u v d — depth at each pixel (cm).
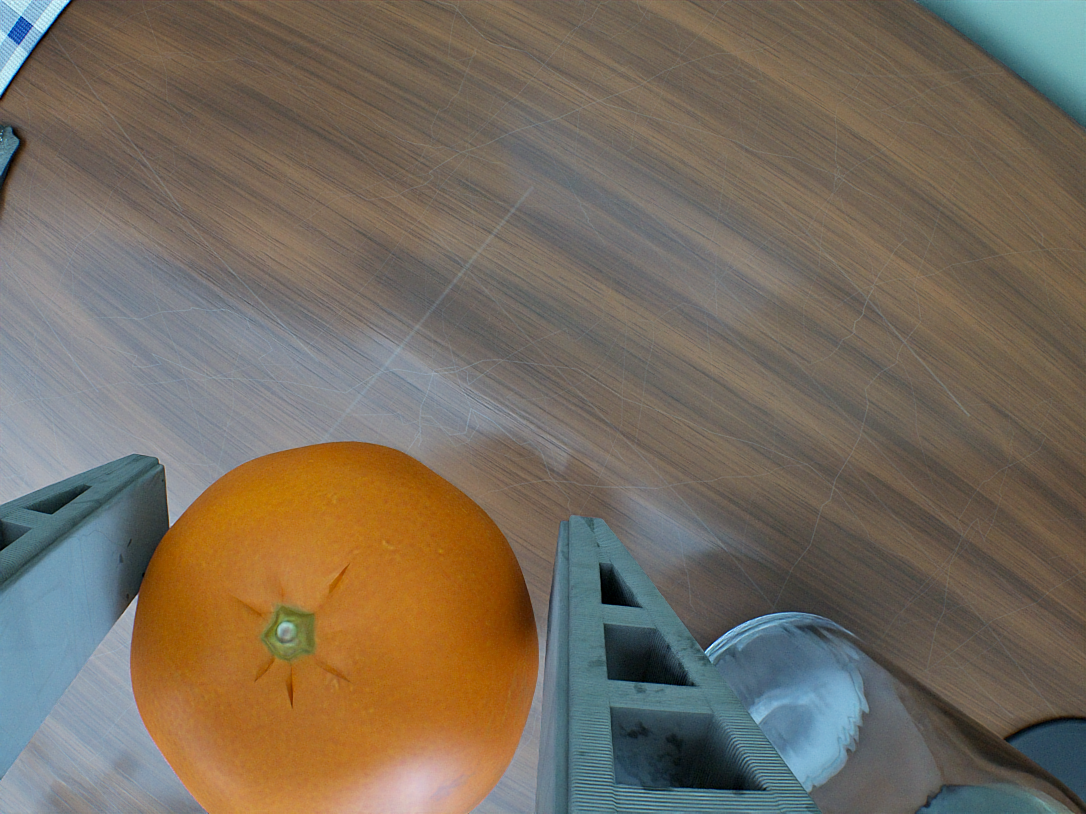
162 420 23.0
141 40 23.7
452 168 23.1
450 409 22.8
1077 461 22.2
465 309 22.9
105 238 23.3
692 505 22.5
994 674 21.9
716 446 22.5
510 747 8.8
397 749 7.6
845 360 22.5
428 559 8.4
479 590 8.7
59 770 22.6
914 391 22.4
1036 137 22.6
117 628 22.8
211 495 8.9
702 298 22.7
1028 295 22.4
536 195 23.0
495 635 8.6
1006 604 22.0
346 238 23.1
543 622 22.4
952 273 22.5
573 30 23.2
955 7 24.1
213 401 23.0
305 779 7.4
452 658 8.1
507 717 8.6
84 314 23.3
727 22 23.1
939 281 22.5
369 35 23.4
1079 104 23.9
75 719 22.7
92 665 22.7
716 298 22.7
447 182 23.1
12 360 23.3
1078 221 22.5
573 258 22.9
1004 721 21.8
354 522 8.4
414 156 23.1
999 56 24.9
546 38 23.2
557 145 23.0
